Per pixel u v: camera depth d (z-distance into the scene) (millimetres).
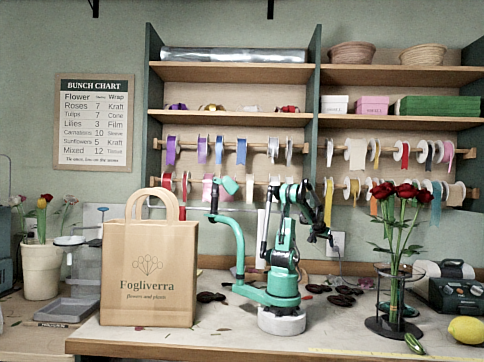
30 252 1342
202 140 1426
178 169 1573
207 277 1444
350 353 835
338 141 1529
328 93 1527
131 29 1587
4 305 1306
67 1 1602
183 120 1473
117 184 1606
